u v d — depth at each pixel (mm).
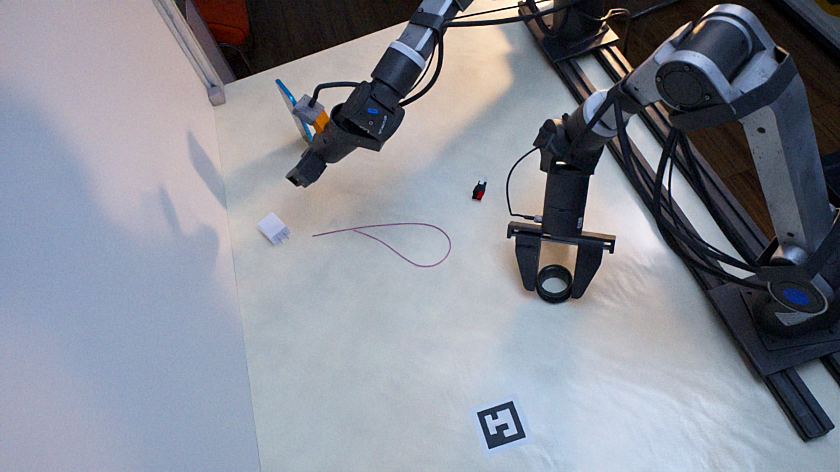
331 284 991
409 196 1060
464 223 1007
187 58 1220
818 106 1924
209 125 1210
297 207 1096
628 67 1087
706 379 798
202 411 726
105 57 807
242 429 830
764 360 762
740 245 660
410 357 894
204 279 885
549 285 915
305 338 945
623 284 893
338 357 917
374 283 976
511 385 843
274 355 939
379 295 962
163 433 618
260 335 964
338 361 913
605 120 721
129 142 788
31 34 633
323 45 2576
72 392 497
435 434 826
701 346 822
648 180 954
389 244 1012
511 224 881
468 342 890
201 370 764
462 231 999
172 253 802
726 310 806
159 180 845
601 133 735
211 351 817
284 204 1105
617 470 758
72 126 652
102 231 638
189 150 1026
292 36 2653
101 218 645
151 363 644
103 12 856
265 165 1169
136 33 965
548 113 1104
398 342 911
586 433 789
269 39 2673
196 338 783
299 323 962
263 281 1020
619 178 997
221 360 842
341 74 1273
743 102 551
